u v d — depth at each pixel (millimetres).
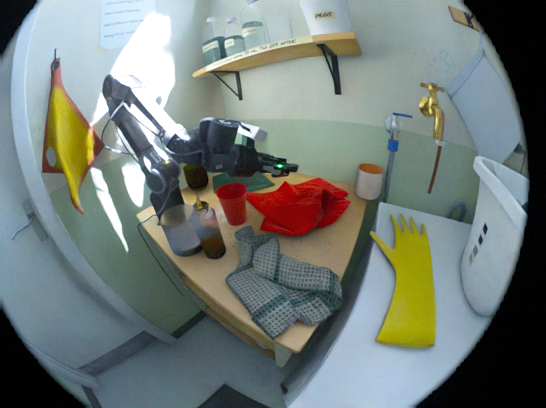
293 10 352
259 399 351
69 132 282
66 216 309
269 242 289
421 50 190
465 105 151
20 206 178
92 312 377
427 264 171
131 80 313
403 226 273
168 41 442
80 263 330
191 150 343
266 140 659
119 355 422
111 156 417
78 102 287
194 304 787
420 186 345
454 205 243
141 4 291
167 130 339
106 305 443
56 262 289
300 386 112
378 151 410
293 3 336
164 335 611
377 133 392
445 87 186
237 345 684
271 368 531
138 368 434
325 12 226
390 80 301
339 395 64
